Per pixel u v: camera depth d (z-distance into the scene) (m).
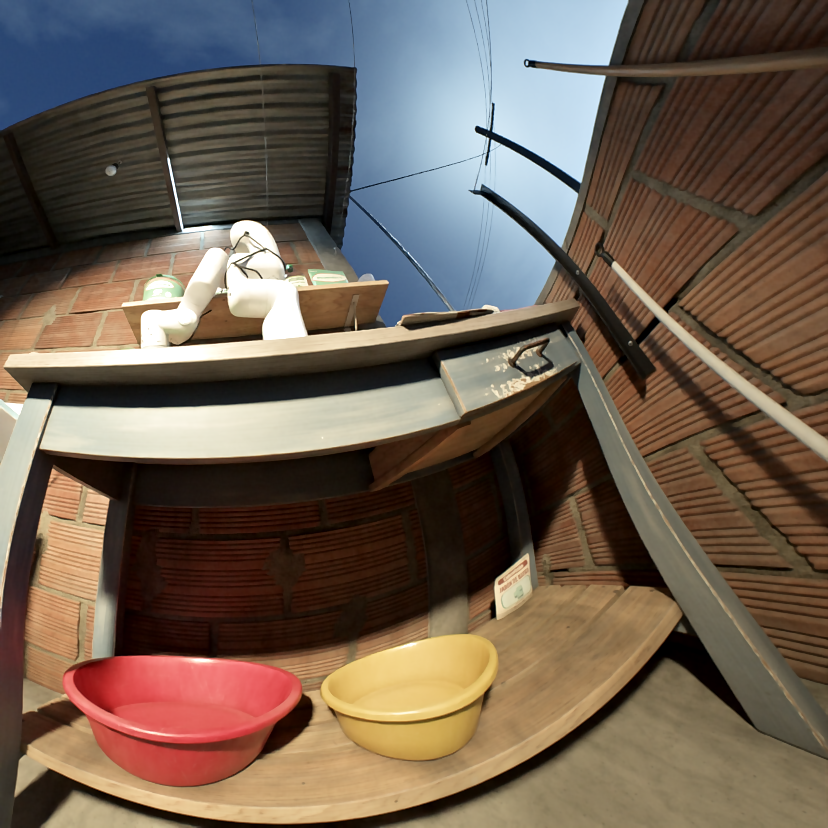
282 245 1.454
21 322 1.309
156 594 0.469
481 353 0.303
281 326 0.557
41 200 1.690
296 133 1.313
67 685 0.115
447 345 0.327
